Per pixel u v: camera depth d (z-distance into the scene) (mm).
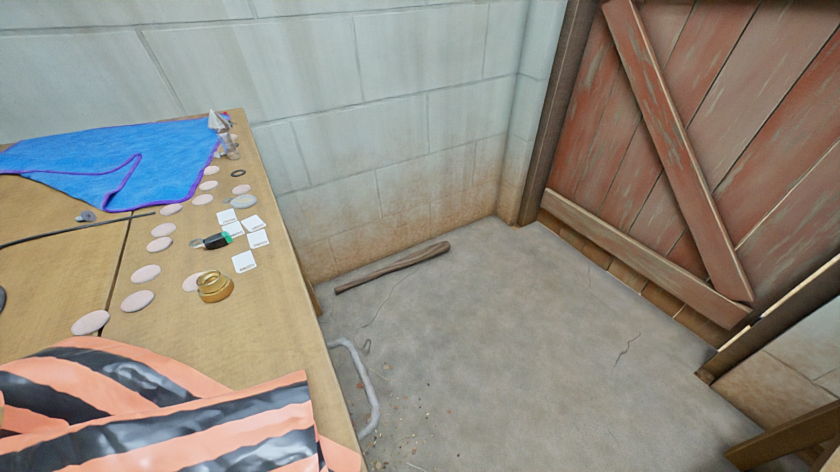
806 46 683
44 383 224
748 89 773
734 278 914
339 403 237
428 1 895
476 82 1127
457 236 1520
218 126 496
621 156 1090
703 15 797
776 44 715
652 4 878
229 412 203
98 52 648
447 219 1484
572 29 1011
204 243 361
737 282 911
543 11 1017
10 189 481
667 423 900
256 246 372
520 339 1098
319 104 904
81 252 373
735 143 825
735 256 901
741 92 785
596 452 849
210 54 729
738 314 936
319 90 883
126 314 305
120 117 717
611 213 1195
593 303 1208
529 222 1572
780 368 805
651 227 1084
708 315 1007
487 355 1055
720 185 883
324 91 891
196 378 251
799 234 788
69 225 412
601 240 1252
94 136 622
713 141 861
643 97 951
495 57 1108
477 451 852
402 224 1352
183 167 522
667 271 1068
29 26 593
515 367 1023
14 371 223
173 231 399
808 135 722
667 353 1054
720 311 974
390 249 1405
